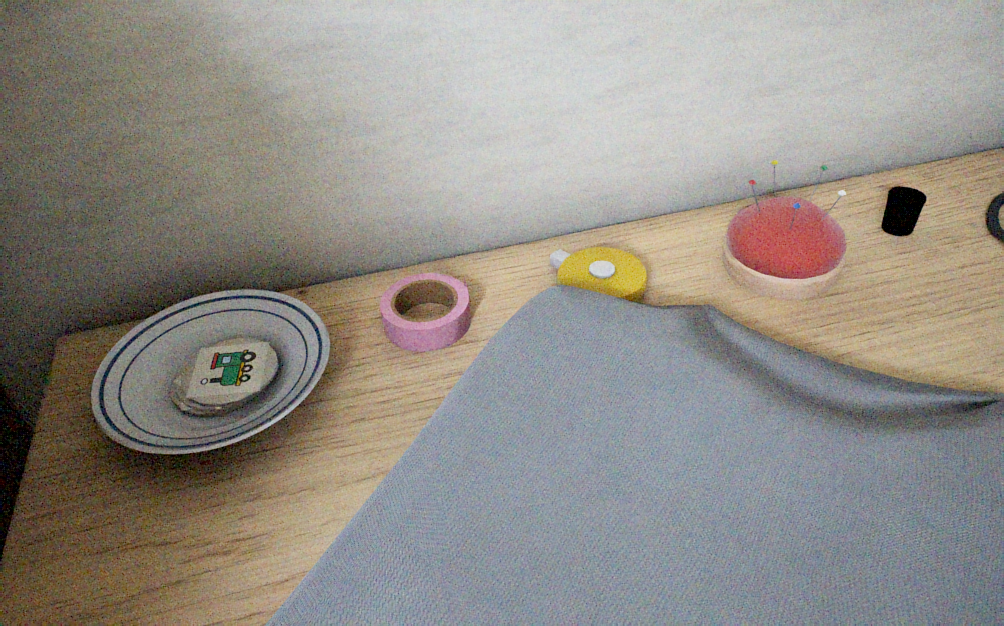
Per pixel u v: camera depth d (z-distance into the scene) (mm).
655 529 265
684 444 296
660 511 271
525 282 439
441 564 248
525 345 340
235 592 302
